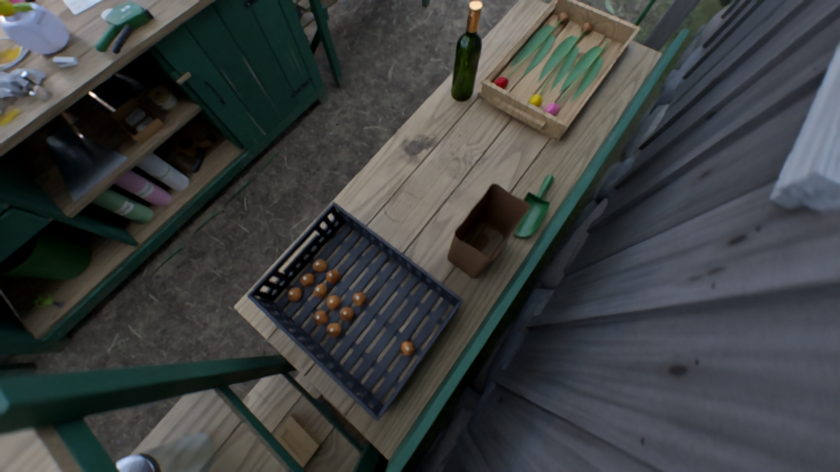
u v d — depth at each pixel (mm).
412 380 781
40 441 382
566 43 1129
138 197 1764
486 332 720
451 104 1081
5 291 1601
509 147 1008
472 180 972
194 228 1854
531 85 1083
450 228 919
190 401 714
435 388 772
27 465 374
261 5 1436
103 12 1168
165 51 1242
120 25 1135
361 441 1331
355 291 854
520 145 1009
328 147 2016
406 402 764
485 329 722
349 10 2469
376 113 2096
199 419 701
